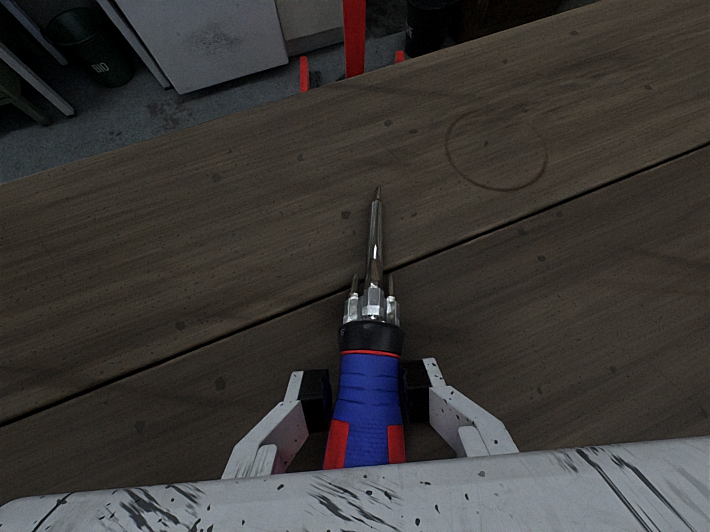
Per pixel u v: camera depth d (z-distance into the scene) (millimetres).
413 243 157
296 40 1236
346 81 198
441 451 125
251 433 86
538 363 137
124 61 1194
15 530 61
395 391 111
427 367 106
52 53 1214
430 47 1206
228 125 186
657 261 153
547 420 129
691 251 155
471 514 54
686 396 132
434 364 106
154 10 899
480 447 74
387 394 106
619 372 135
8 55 944
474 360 137
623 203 165
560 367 136
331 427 106
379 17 1362
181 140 182
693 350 138
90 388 137
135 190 170
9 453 126
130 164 176
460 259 154
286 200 167
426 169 173
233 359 139
